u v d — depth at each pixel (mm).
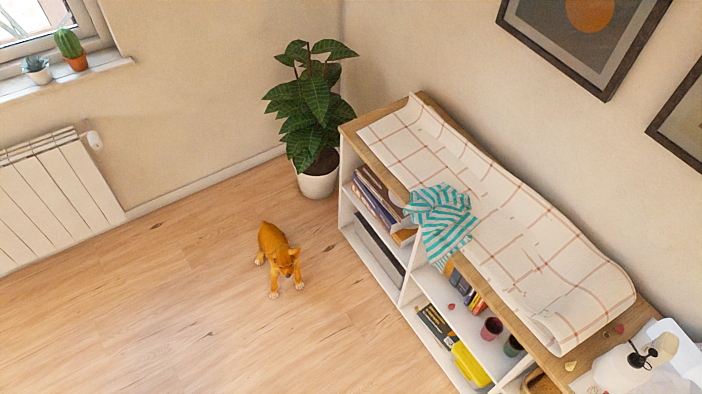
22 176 1884
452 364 1979
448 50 1726
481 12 1512
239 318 2146
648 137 1209
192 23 1879
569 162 1465
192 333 2098
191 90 2099
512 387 1595
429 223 1543
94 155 2055
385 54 2099
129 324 2112
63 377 1969
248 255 2340
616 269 1368
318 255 2354
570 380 1269
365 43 2206
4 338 2056
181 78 2027
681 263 1282
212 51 2019
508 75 1528
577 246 1443
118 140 2069
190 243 2369
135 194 2345
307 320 2152
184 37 1902
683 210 1212
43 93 1710
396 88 2141
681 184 1187
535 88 1456
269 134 2581
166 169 2343
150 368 2002
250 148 2575
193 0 1815
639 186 1291
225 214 2480
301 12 2134
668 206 1243
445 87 1834
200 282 2245
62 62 1789
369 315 2176
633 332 1356
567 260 1432
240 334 2103
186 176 2454
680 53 1059
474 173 1655
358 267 2322
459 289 1786
